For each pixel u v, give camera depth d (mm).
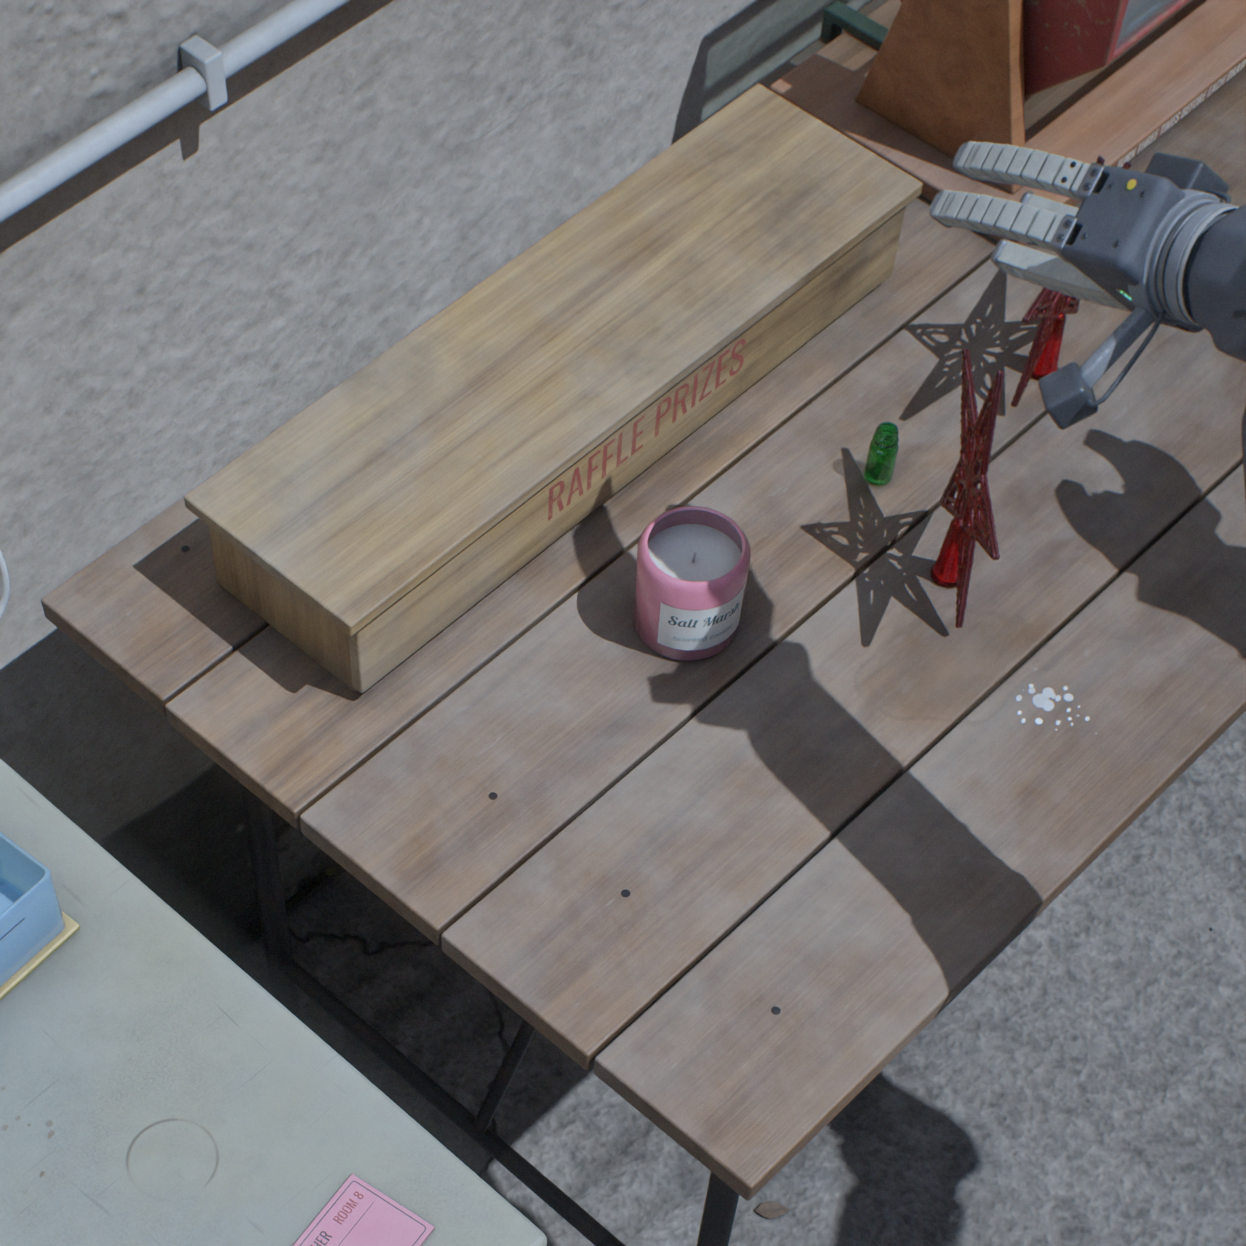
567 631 1666
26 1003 1507
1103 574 1696
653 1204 2257
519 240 1984
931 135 1896
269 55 1607
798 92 1938
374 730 1621
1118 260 1225
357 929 2414
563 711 1630
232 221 1688
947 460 1752
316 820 1581
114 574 1692
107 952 1527
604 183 2027
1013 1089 2320
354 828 1578
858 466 1749
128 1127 1461
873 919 1543
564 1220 2248
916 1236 2239
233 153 1643
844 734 1620
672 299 1697
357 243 1816
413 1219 1427
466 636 1664
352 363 1914
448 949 1542
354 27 1654
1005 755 1612
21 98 1462
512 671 1648
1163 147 1932
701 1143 1457
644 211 1744
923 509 1727
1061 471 1747
